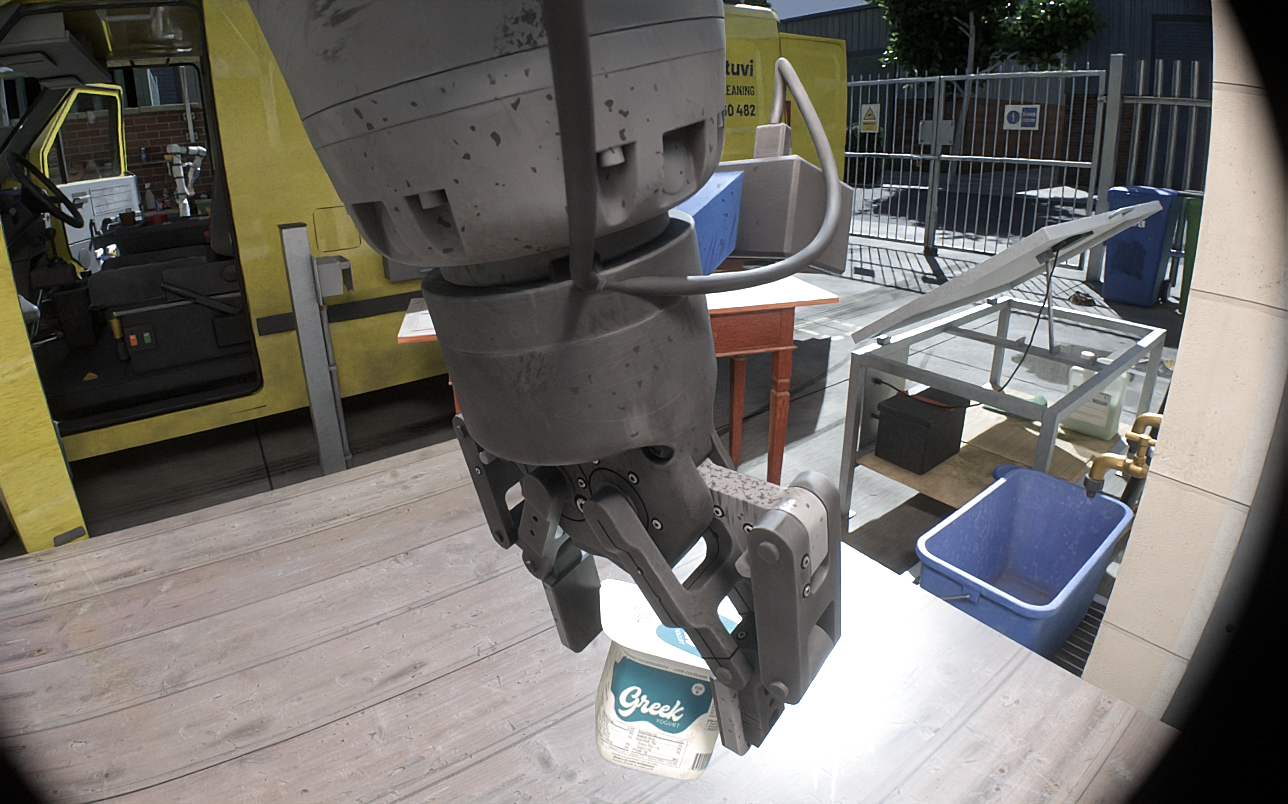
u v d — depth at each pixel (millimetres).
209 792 494
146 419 2194
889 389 2189
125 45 2846
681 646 213
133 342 2306
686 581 183
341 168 127
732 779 509
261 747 545
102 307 2243
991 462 2017
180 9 2310
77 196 3451
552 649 668
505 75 106
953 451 2066
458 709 594
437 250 127
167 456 2766
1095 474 910
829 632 164
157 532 887
